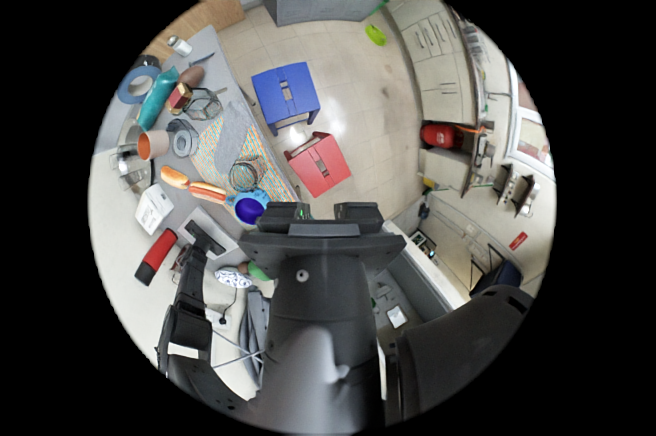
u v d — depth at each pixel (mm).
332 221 69
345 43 482
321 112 833
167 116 105
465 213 1092
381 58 590
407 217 2033
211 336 63
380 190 1442
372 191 1410
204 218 280
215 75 119
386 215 1753
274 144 872
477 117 313
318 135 705
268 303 512
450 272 1508
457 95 380
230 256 410
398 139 1133
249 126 210
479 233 823
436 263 1852
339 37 436
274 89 357
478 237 858
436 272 875
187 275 134
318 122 873
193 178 228
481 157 480
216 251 345
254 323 371
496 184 472
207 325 73
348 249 55
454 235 1403
